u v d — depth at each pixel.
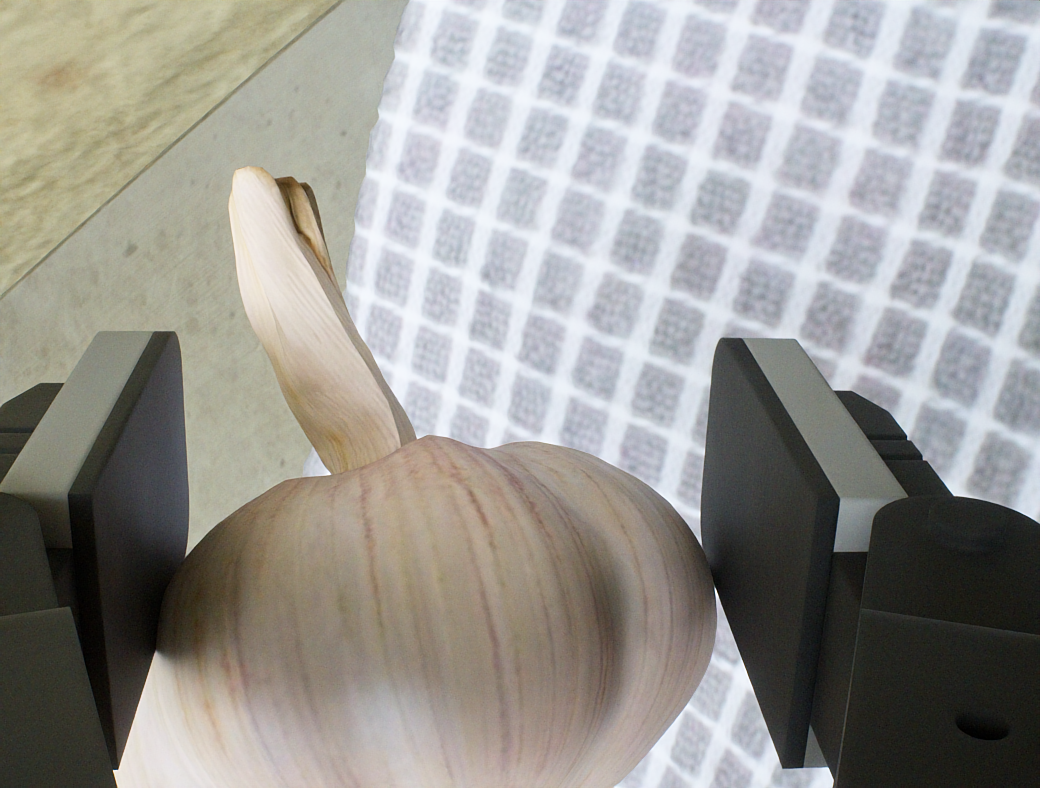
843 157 0.217
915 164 0.212
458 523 0.112
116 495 0.102
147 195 0.389
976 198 0.205
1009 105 0.201
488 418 0.256
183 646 0.114
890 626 0.069
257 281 0.139
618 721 0.119
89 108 0.389
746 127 0.223
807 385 0.117
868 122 0.215
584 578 0.114
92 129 0.400
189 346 0.383
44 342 0.414
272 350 0.140
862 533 0.098
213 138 0.375
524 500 0.116
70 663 0.064
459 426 0.260
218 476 0.379
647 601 0.119
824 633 0.100
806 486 0.100
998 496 0.199
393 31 0.342
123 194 0.394
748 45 0.221
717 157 0.226
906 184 0.213
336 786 0.110
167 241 0.385
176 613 0.116
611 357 0.239
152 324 0.390
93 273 0.402
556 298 0.243
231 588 0.113
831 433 0.108
